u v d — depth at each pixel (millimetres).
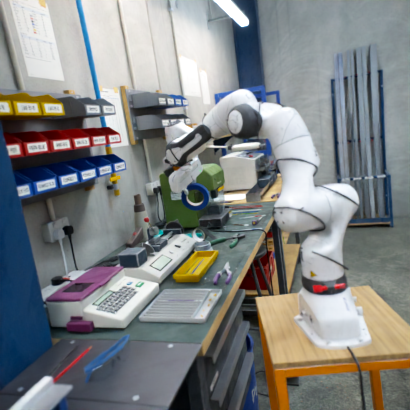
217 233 1973
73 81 1766
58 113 1337
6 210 984
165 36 2809
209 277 1407
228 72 4485
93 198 1831
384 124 4709
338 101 4755
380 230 4500
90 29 1930
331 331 1012
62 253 1527
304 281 1104
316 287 1047
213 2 4083
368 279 3290
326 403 1989
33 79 1536
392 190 4838
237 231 1942
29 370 993
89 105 1507
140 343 1031
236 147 2392
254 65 4931
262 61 4945
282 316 1187
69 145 1374
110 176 1981
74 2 1831
